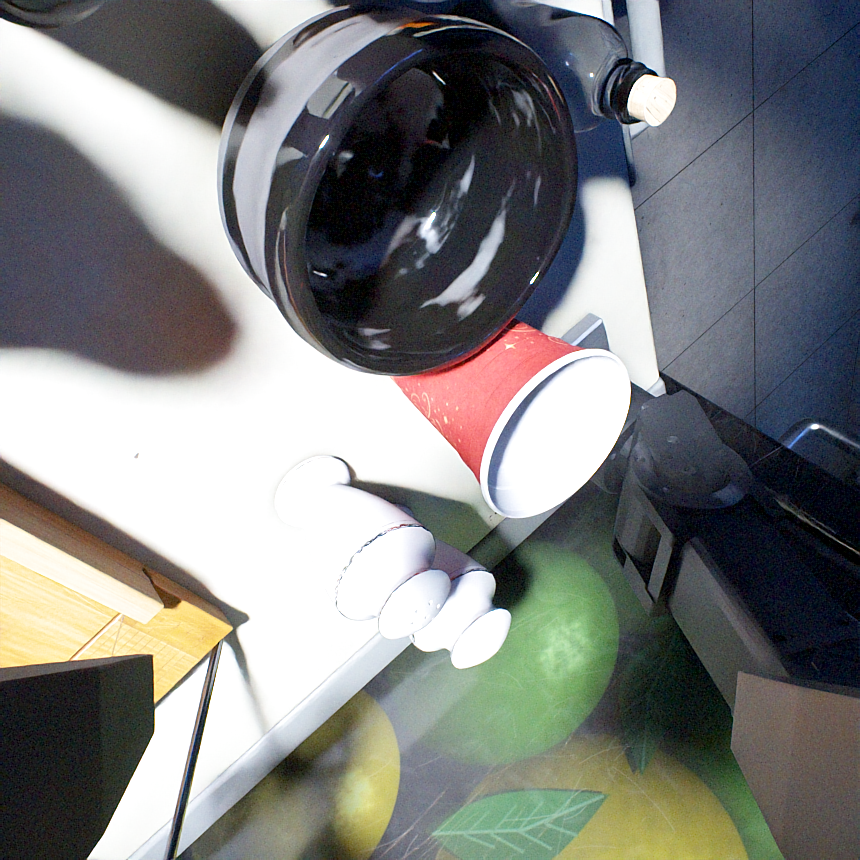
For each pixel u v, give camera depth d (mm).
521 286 307
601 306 481
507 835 474
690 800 455
